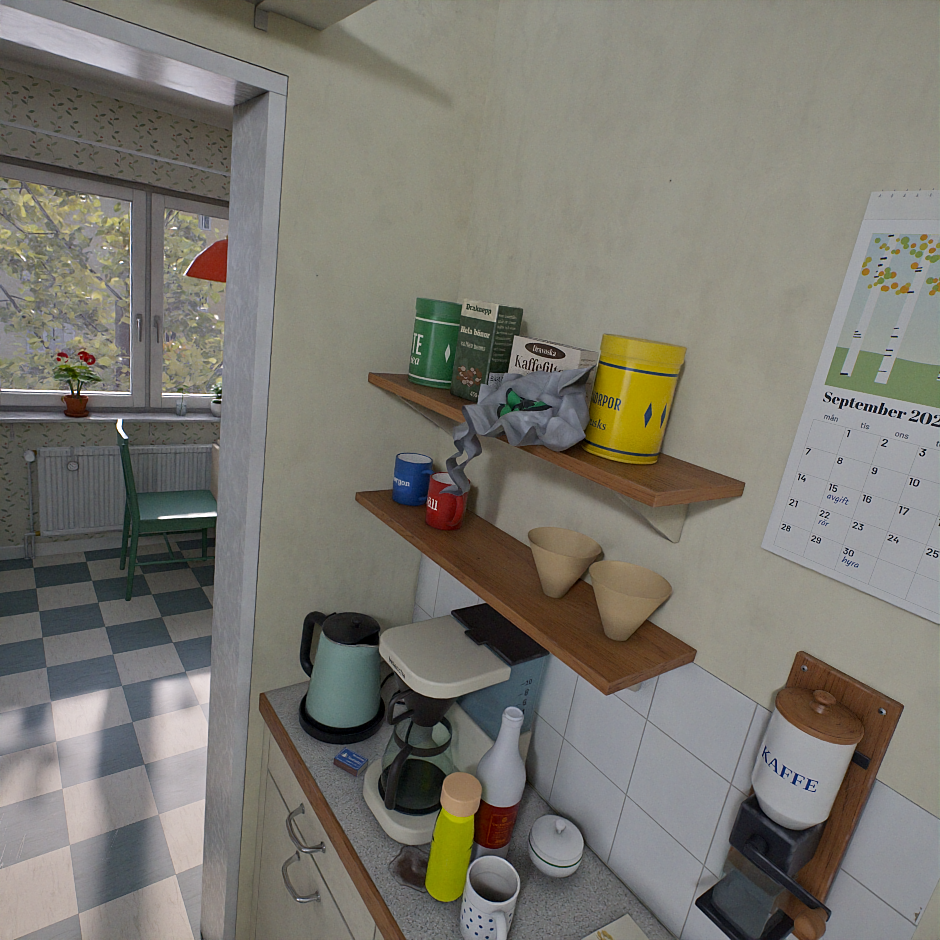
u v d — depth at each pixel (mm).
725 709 885
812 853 766
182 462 3779
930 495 672
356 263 1194
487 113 1242
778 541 806
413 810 1074
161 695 2611
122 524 3686
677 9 895
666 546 954
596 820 1095
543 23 1107
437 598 1468
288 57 1017
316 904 1197
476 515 1316
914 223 674
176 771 2247
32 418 3266
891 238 691
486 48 1211
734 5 827
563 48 1073
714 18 851
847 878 764
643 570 939
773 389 811
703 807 921
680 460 911
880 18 695
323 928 1174
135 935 1699
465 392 1122
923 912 701
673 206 916
